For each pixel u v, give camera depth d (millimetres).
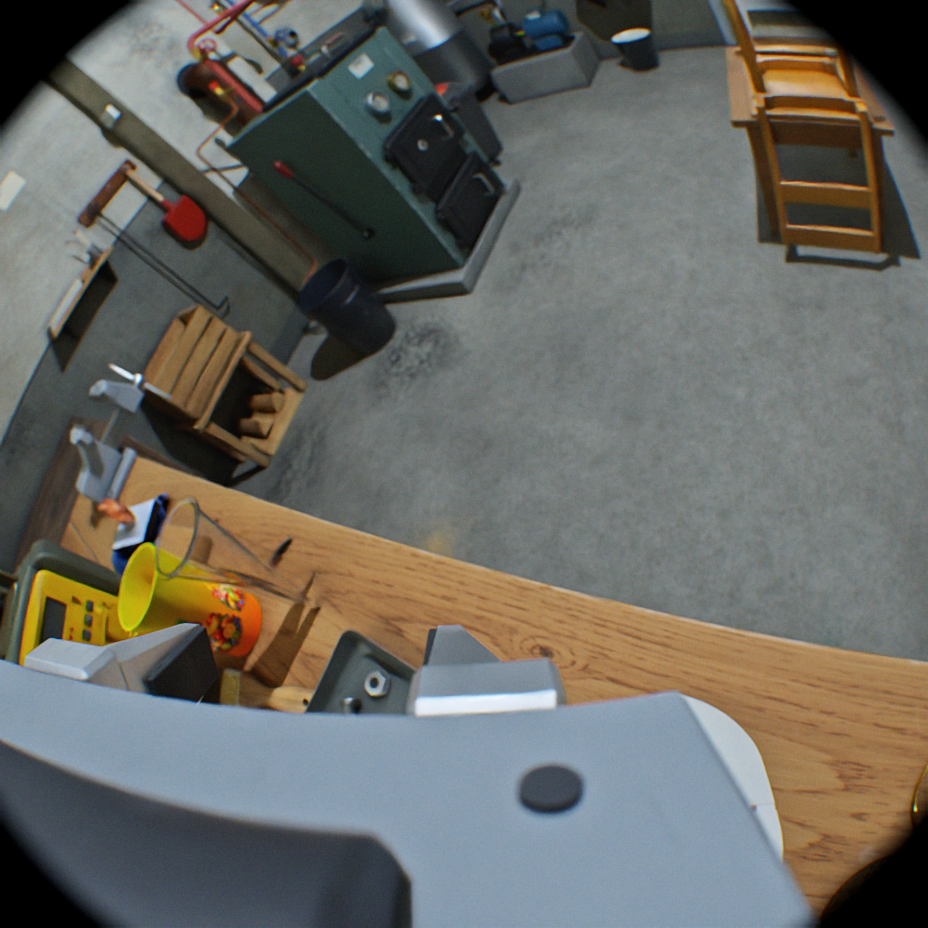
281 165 1529
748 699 235
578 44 2213
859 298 1087
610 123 2050
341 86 1313
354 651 385
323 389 2202
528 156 2247
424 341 1970
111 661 73
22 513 1507
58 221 1413
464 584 368
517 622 334
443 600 371
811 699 214
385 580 407
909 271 1001
